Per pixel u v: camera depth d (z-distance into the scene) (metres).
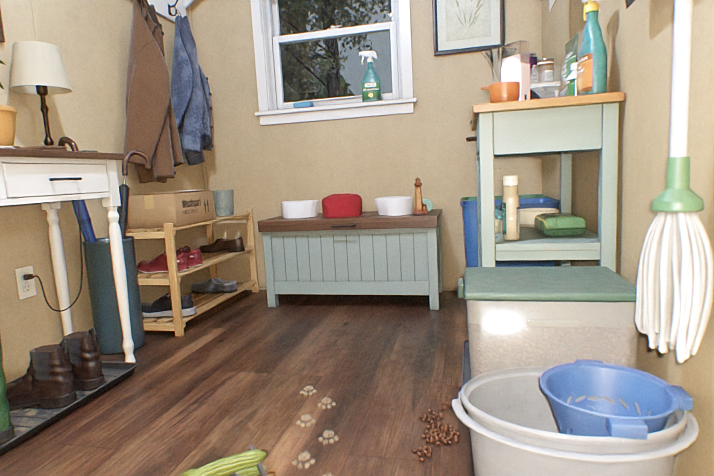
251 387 1.574
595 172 1.449
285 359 1.803
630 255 1.149
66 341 1.493
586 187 1.564
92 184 1.648
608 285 0.997
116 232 1.757
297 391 1.527
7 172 1.345
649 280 0.757
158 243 2.500
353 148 2.716
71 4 1.981
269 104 2.795
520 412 0.976
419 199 2.332
